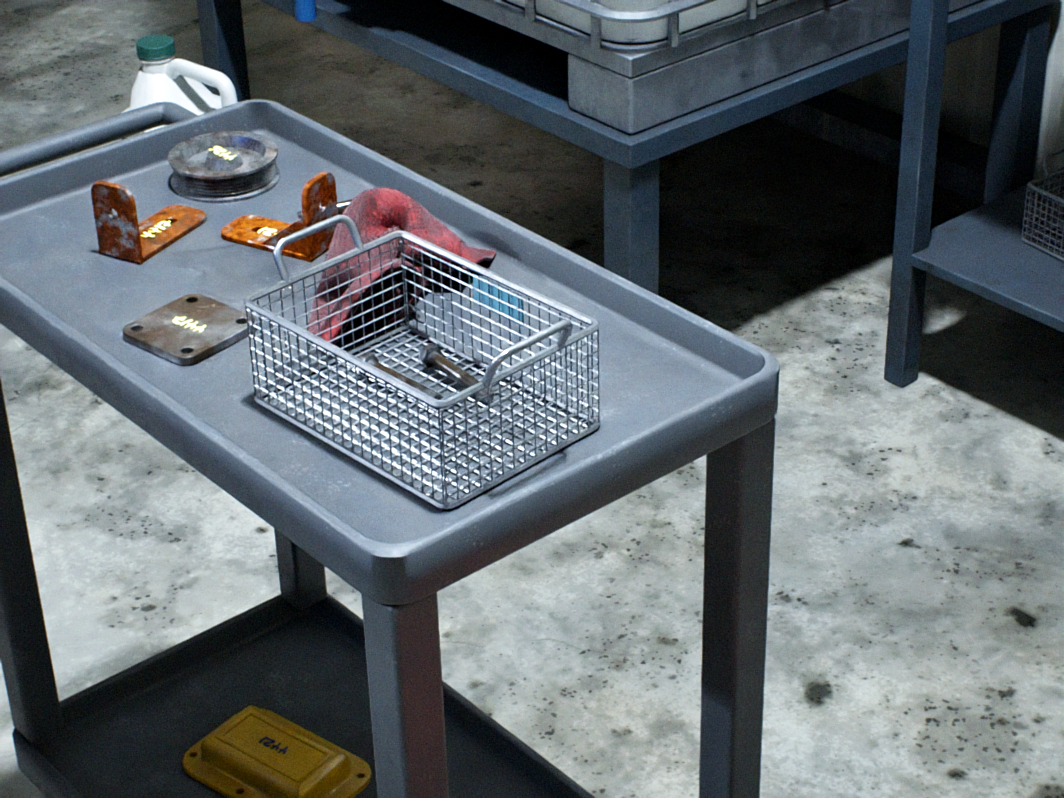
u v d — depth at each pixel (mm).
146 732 2360
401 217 1910
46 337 1814
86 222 2040
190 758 2310
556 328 1578
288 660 2467
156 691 2423
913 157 3106
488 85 3189
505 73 3215
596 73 3007
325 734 2350
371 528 1575
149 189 2102
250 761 2262
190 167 2102
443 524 1577
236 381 1769
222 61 3837
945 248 3195
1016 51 3564
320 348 1636
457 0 3207
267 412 1724
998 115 3645
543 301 1679
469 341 1819
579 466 1578
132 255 1958
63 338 1786
